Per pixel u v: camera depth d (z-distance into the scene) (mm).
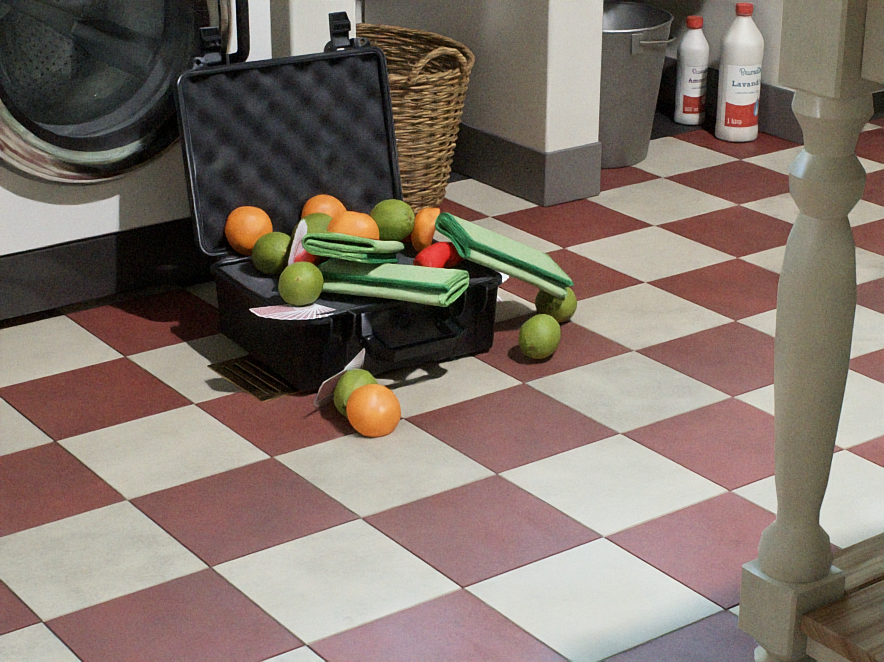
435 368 2561
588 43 3176
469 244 2555
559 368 2562
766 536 1576
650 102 3435
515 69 3217
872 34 1378
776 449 1543
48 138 2580
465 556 2062
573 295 2708
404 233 2636
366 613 1946
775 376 1519
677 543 2092
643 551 2074
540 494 2204
